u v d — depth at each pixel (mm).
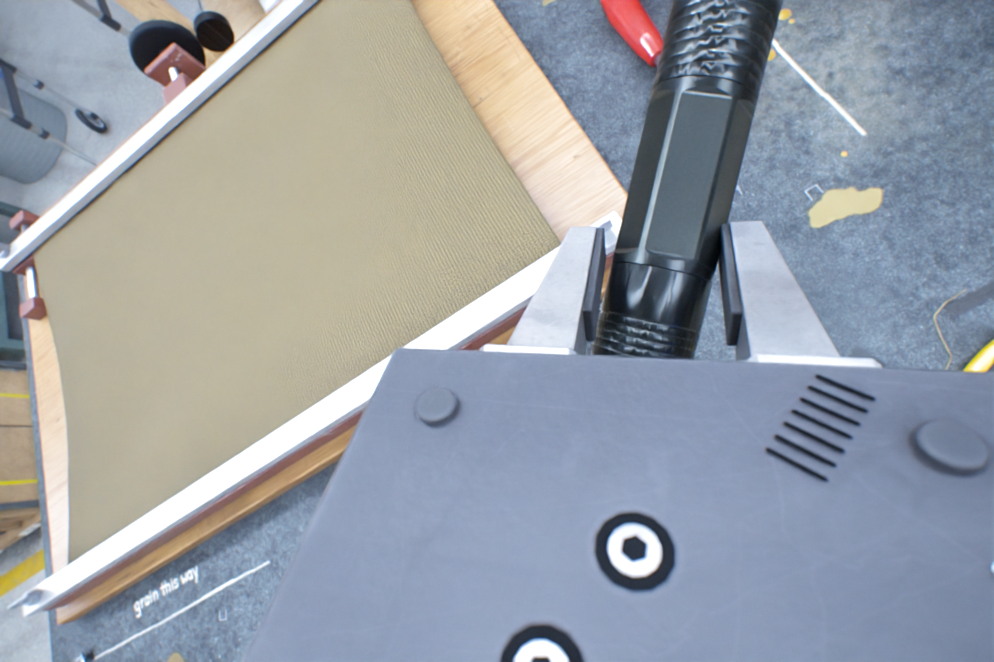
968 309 364
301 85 623
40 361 742
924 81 405
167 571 595
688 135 120
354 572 59
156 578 599
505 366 77
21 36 2964
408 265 500
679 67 122
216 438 545
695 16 120
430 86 541
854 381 64
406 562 59
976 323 362
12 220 807
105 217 708
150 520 537
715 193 120
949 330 366
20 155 2438
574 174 481
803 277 408
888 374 64
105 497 592
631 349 122
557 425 68
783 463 58
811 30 446
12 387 2074
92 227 716
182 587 582
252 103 642
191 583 578
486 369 78
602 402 69
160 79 719
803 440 60
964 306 365
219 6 2017
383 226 534
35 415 753
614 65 512
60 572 572
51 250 744
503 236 466
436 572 57
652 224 122
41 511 702
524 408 71
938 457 54
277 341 550
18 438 1997
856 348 384
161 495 560
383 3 594
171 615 579
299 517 542
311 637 55
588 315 115
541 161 498
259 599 539
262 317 581
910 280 381
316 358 516
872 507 53
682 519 56
